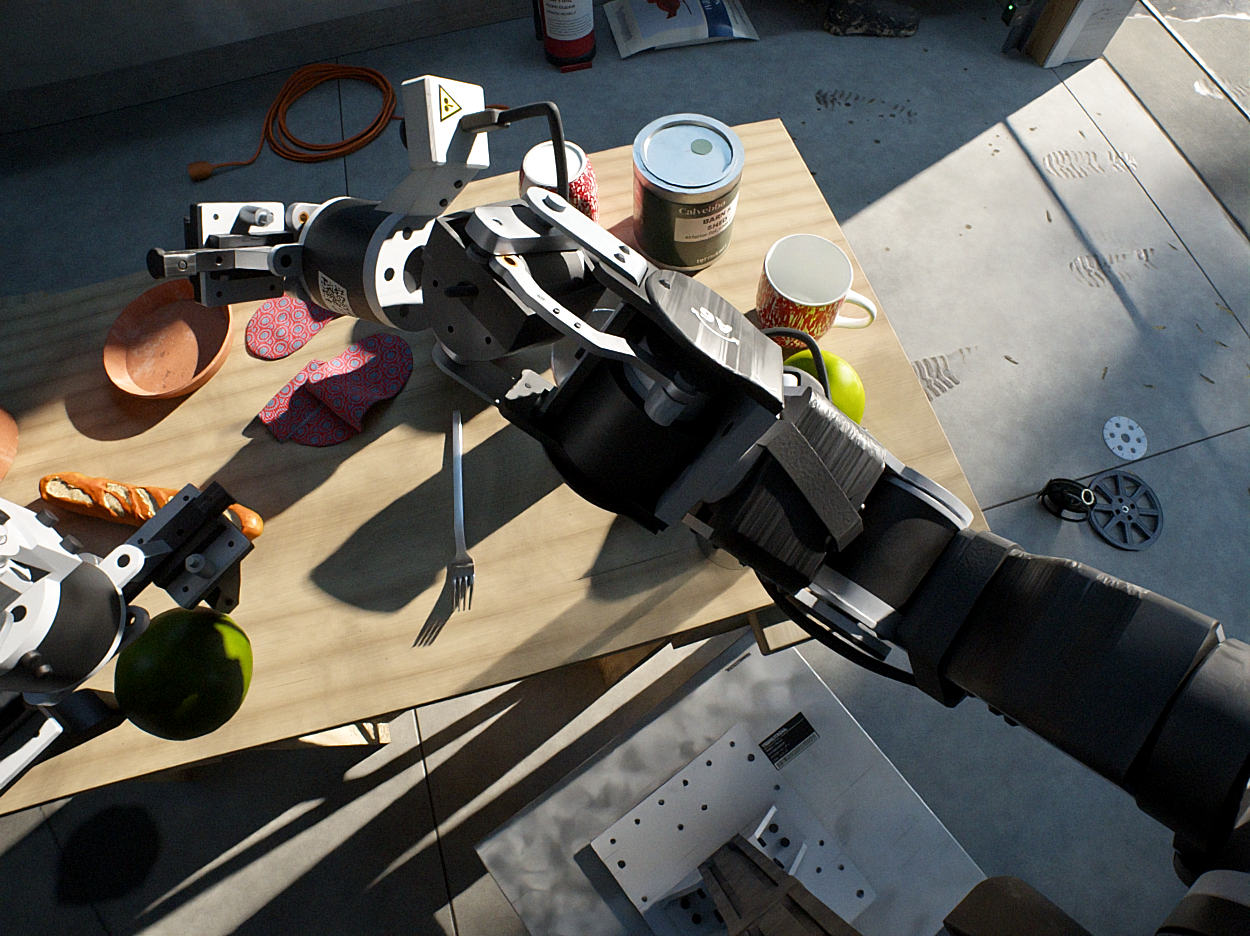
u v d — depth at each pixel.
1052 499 1.429
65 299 0.764
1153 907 1.129
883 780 0.802
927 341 1.595
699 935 0.715
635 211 0.737
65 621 0.245
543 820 0.788
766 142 0.849
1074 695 0.225
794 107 1.901
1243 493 1.441
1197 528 1.409
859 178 1.795
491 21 2.052
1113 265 1.691
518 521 0.657
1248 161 1.848
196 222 0.295
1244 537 1.400
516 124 1.873
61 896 1.140
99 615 0.265
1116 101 1.941
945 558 0.316
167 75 1.896
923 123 1.884
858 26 2.011
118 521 0.639
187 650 0.344
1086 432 1.502
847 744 0.820
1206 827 0.195
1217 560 1.380
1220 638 0.219
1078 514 1.425
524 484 0.671
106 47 1.779
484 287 0.276
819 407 0.294
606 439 0.300
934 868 0.761
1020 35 1.974
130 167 1.840
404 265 0.319
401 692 0.594
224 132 1.887
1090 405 1.529
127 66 1.839
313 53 1.976
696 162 0.677
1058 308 1.636
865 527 0.321
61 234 1.745
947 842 0.772
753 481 0.295
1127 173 1.823
